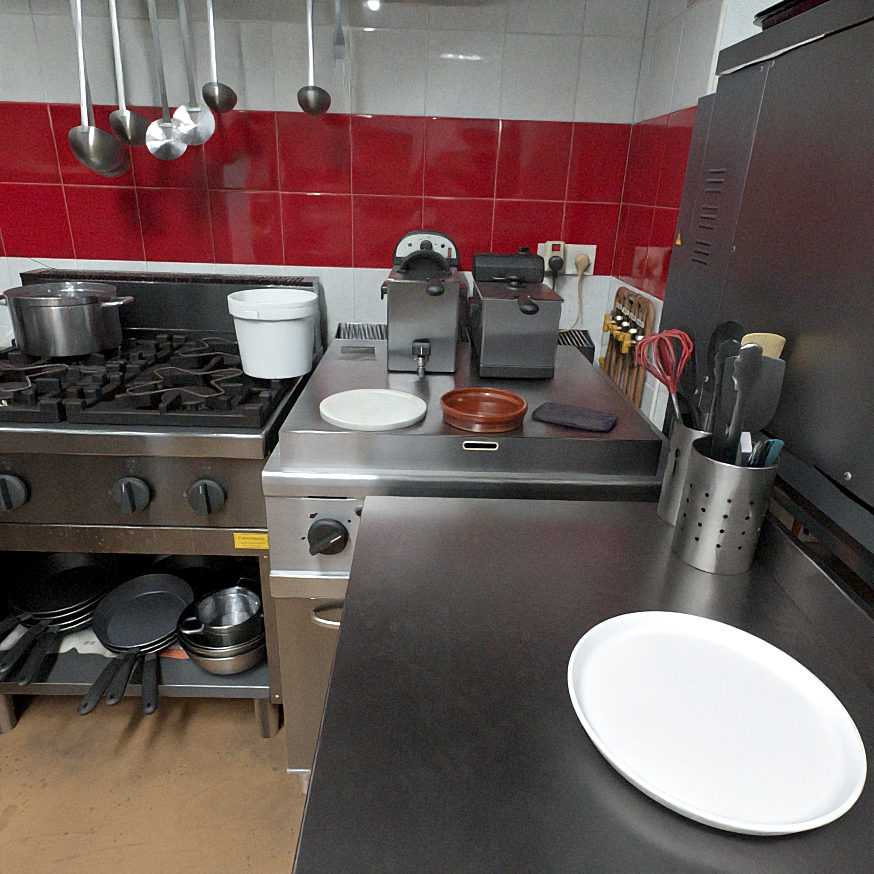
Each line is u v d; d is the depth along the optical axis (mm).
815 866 487
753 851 497
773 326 919
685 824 516
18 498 1218
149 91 1620
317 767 555
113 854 1274
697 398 1168
